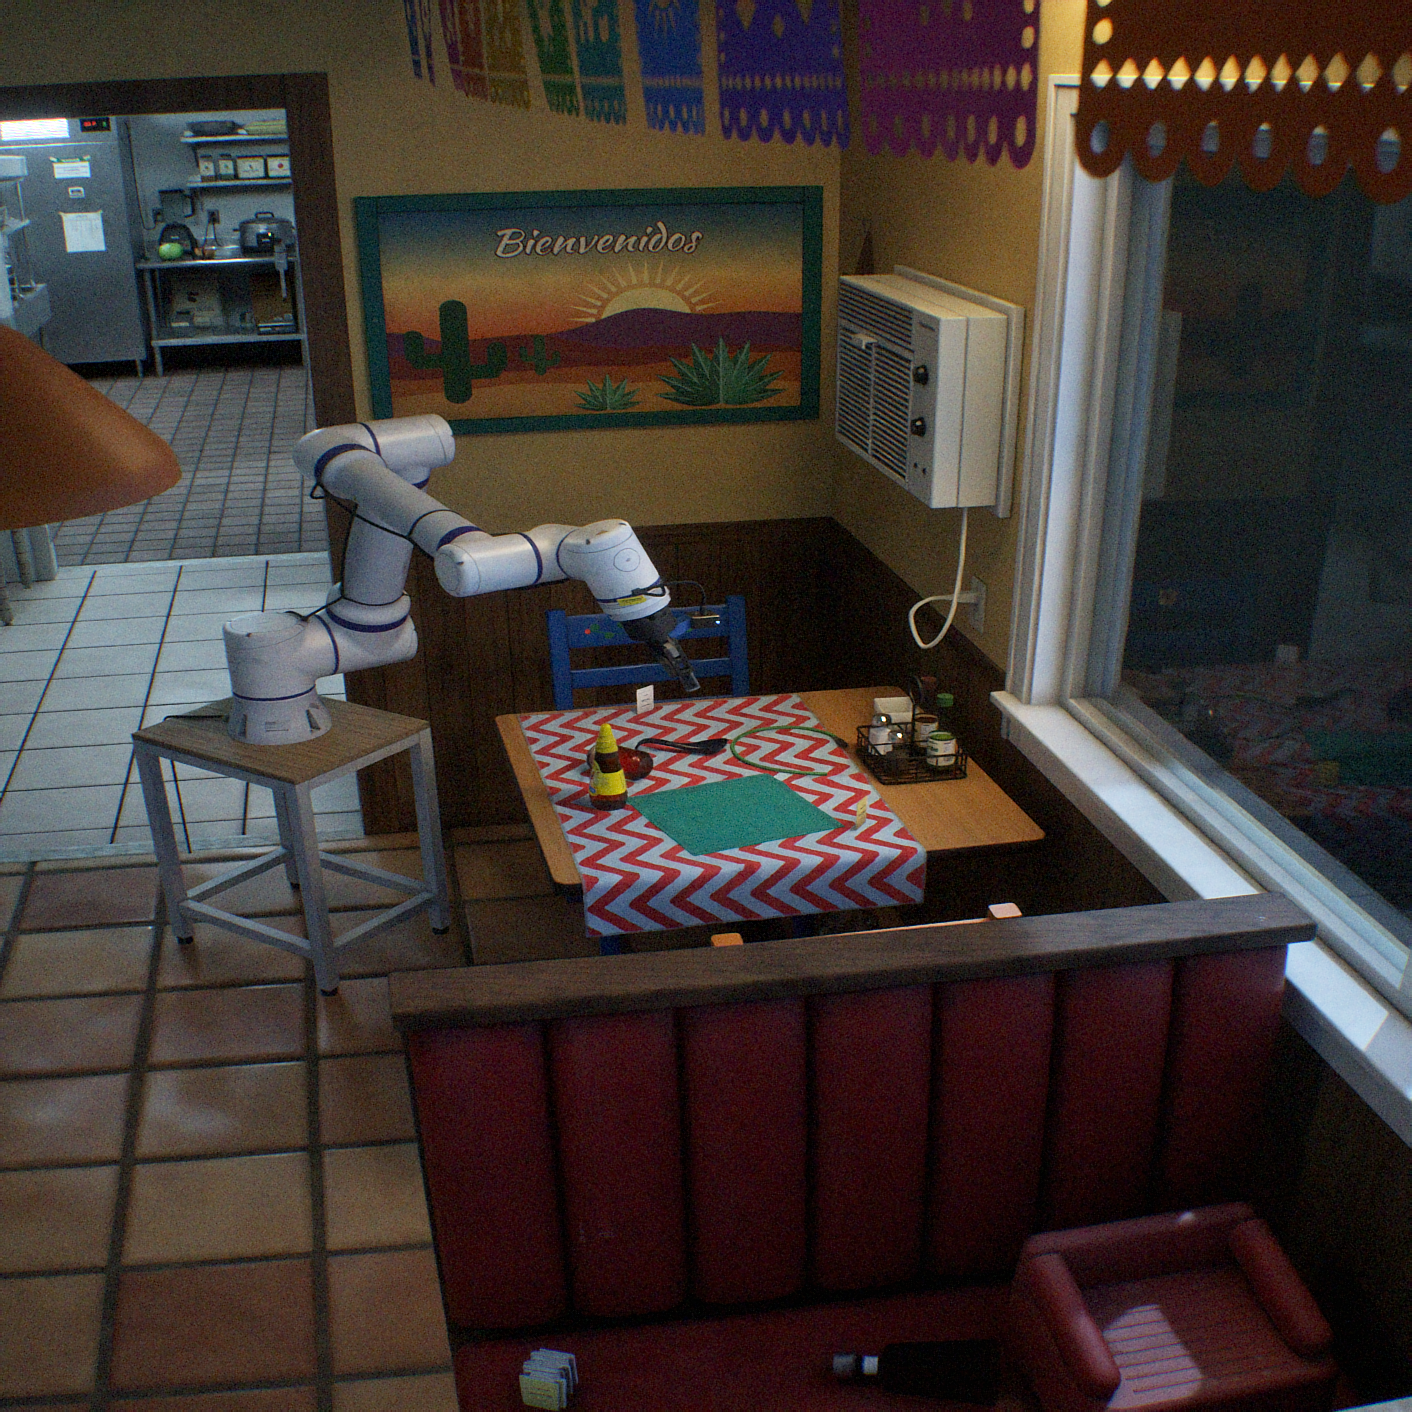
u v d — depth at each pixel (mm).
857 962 1885
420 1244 2760
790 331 3805
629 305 3716
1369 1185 1960
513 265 3631
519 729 3224
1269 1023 2002
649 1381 1924
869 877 2718
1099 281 2569
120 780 4587
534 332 3712
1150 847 2406
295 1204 2854
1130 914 1980
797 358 3839
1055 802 2860
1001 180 2768
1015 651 2939
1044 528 2776
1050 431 2692
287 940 3515
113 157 9753
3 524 1189
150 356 11002
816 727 3220
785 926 3804
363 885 4001
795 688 4267
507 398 3775
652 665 3685
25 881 4023
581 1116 1885
